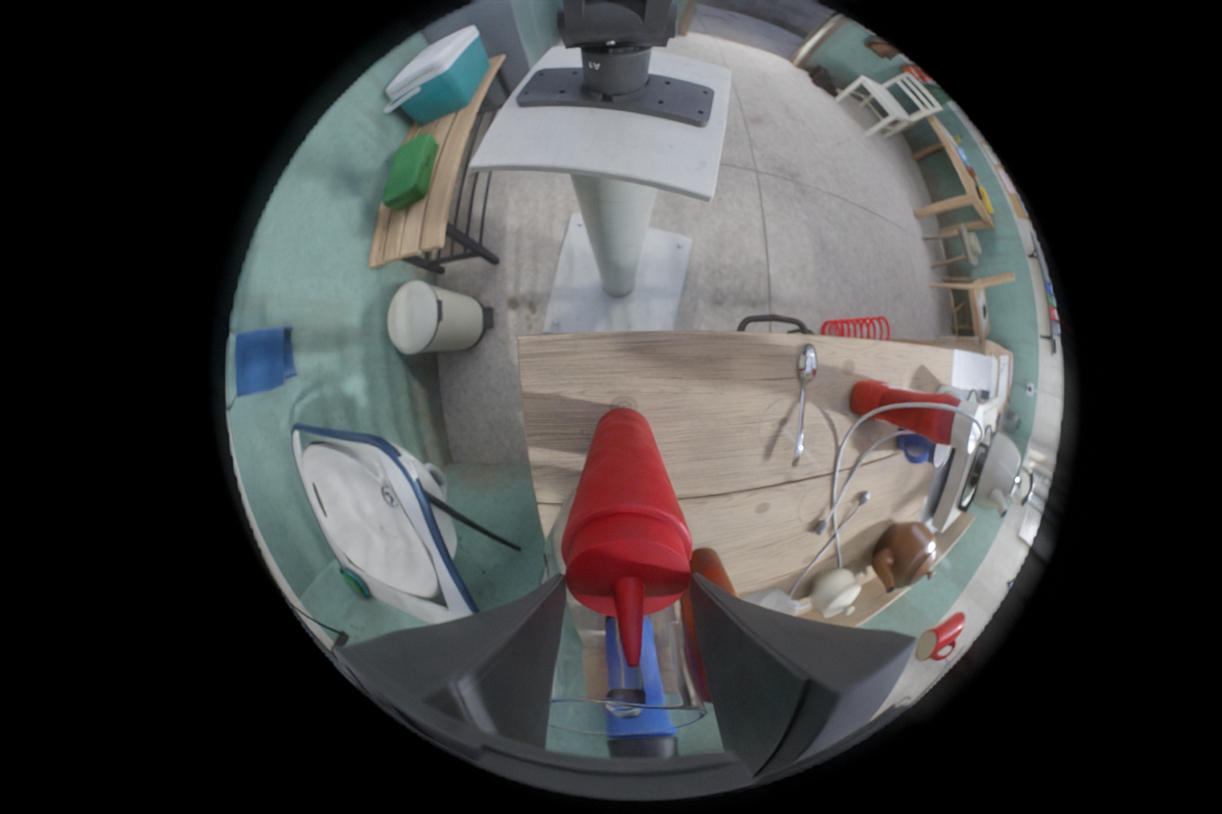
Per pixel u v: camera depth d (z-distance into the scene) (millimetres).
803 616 334
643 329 1074
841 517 304
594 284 1029
